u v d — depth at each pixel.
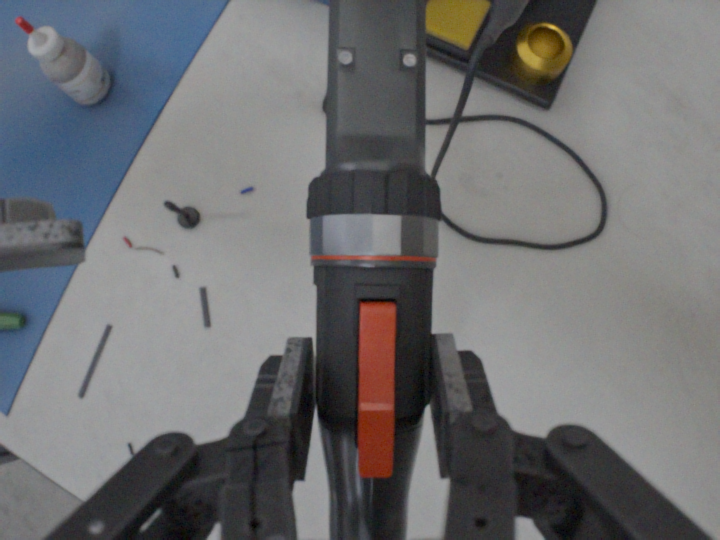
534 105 0.407
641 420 0.373
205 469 0.111
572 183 0.397
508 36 0.398
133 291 0.403
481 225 0.397
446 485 0.374
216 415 0.388
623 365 0.378
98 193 0.413
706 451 0.367
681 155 0.396
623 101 0.404
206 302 0.398
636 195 0.394
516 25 0.399
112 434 0.390
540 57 0.364
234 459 0.106
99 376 0.396
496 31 0.248
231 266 0.402
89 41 0.432
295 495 0.378
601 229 0.387
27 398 0.397
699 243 0.387
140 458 0.107
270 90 0.418
